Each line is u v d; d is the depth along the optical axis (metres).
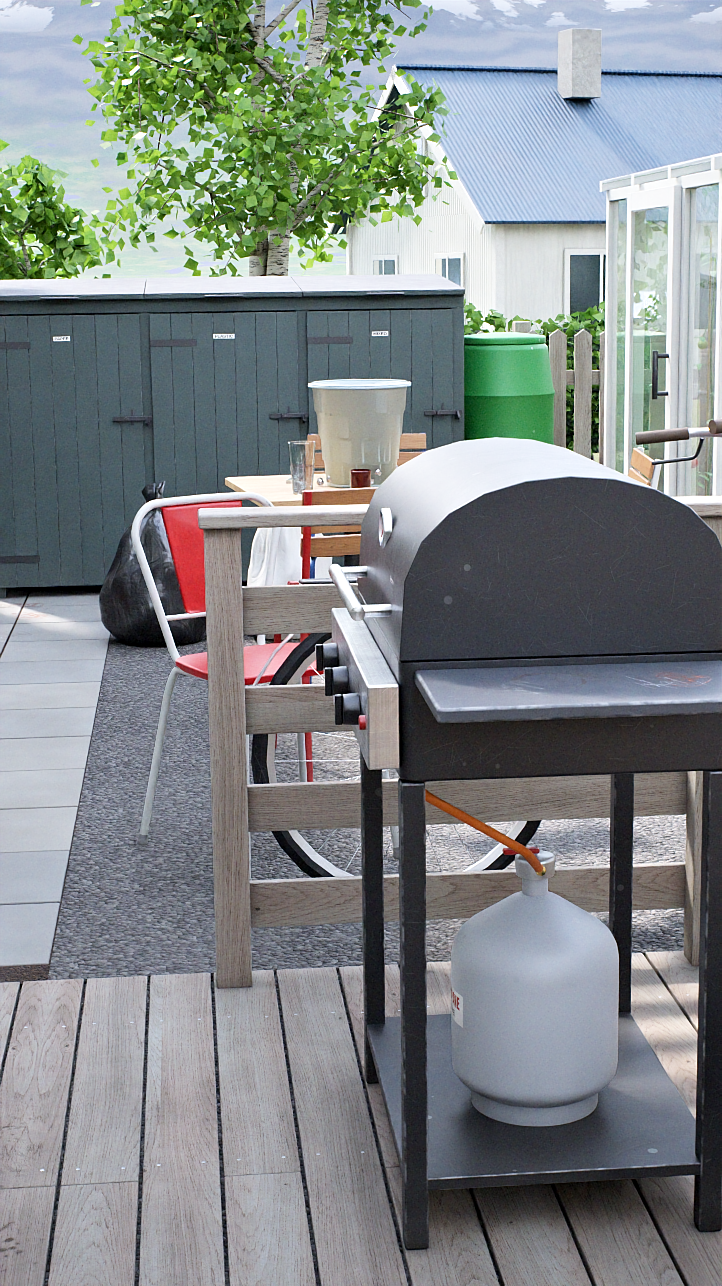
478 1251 2.777
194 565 4.811
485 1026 2.894
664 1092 3.040
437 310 8.370
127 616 7.248
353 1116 3.224
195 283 8.728
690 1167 2.800
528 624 2.620
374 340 8.368
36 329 8.218
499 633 2.619
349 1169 3.034
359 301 8.350
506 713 2.392
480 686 2.506
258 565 7.381
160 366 8.299
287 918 3.866
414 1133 2.745
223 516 3.610
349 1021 3.667
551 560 2.607
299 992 3.781
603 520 2.603
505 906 2.946
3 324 8.201
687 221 6.993
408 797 2.650
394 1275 2.713
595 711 2.403
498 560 2.599
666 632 2.642
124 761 5.598
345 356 8.368
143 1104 3.313
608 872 3.914
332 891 3.864
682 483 7.175
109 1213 2.903
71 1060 3.469
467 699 2.431
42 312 8.227
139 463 8.368
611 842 3.330
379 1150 3.128
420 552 2.587
